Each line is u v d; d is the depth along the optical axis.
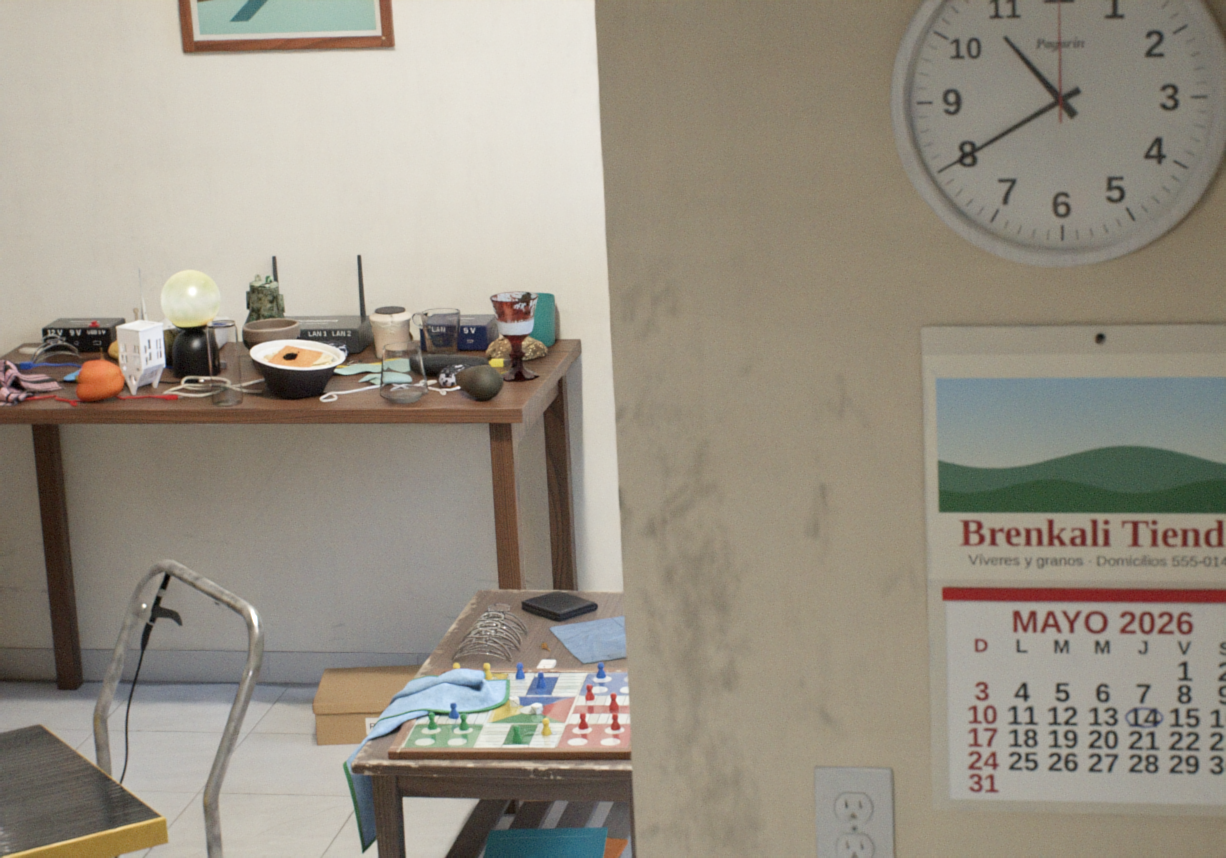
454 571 6.219
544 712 4.813
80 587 6.386
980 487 2.554
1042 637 2.571
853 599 2.607
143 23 6.046
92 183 6.152
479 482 6.160
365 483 6.207
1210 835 2.601
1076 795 2.601
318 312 6.132
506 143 5.970
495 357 5.863
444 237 6.042
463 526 6.191
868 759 2.641
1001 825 2.634
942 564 2.577
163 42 6.048
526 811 5.184
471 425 6.132
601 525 6.135
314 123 6.032
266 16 5.987
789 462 2.586
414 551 6.225
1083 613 2.559
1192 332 2.487
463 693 4.851
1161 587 2.547
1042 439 2.533
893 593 2.599
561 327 6.045
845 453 2.575
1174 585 2.544
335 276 6.106
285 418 5.581
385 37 5.943
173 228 6.144
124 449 6.287
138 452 6.283
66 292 6.222
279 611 6.315
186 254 6.153
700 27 2.506
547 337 5.967
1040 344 2.513
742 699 2.649
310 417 5.571
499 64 5.932
